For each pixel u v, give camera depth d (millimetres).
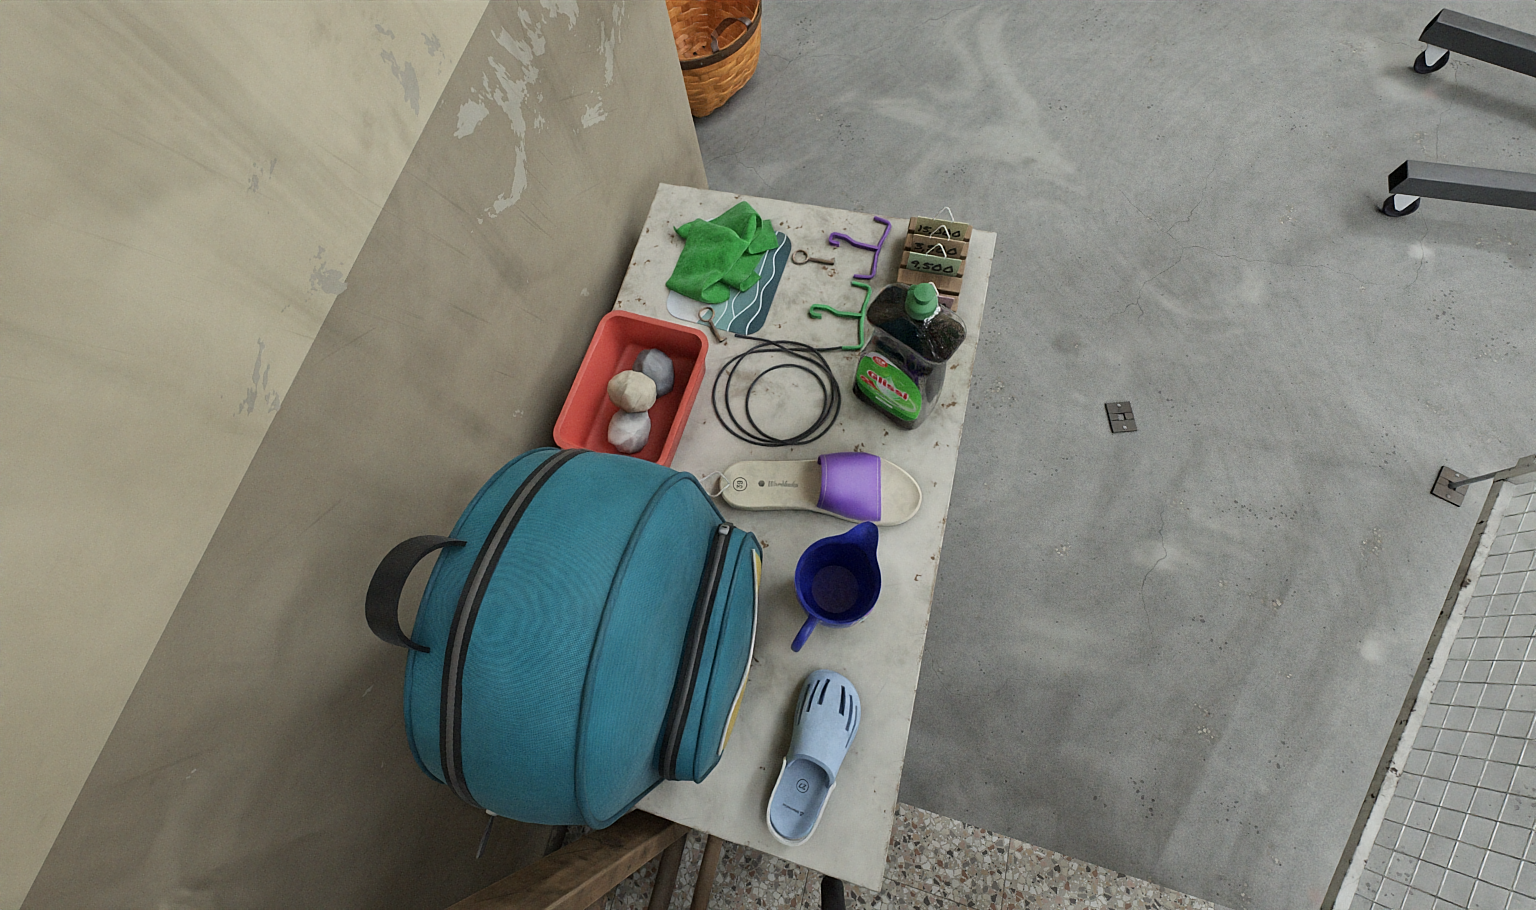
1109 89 1907
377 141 539
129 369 398
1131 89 1898
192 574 465
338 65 490
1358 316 1599
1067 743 1368
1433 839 1246
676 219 998
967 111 1939
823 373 885
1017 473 1567
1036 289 1722
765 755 738
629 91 955
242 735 537
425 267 626
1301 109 1811
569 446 810
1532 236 1616
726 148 1996
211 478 463
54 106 338
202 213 419
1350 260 1649
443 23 581
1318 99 1816
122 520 412
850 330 902
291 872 627
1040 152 1862
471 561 432
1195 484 1512
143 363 405
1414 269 1623
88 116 352
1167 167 1799
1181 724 1356
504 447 834
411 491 677
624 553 432
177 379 426
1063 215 1786
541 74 738
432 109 590
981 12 2061
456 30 598
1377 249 1651
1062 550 1497
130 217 381
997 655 1439
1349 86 1818
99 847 443
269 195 460
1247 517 1475
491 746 414
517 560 428
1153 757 1342
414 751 444
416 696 426
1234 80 1868
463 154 643
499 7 647
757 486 824
